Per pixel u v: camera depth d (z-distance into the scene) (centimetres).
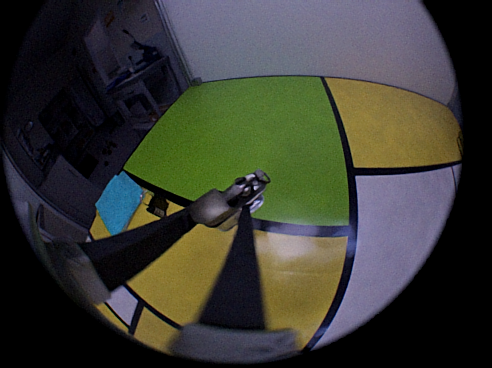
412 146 16.9
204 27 50.5
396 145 20.2
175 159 37.5
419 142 15.7
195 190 29.3
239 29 48.0
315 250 15.1
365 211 15.7
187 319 8.3
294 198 22.9
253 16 42.3
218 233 21.6
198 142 40.0
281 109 41.3
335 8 28.1
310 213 20.0
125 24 108.1
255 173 9.9
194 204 8.6
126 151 183.1
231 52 56.8
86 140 256.1
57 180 59.1
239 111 45.6
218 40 53.9
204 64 65.0
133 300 9.4
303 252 15.6
